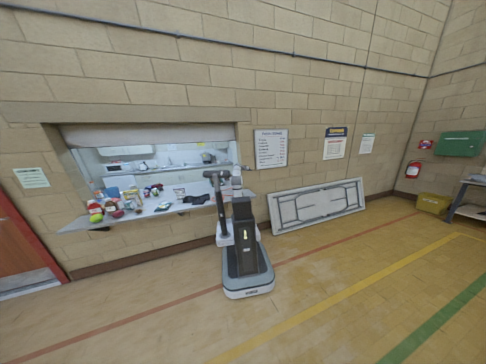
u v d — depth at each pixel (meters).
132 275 1.426
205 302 1.156
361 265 1.416
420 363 0.801
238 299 1.166
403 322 0.977
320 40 1.517
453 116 2.127
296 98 1.621
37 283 1.388
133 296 1.228
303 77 1.574
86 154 3.222
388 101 2.139
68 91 1.014
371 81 1.914
